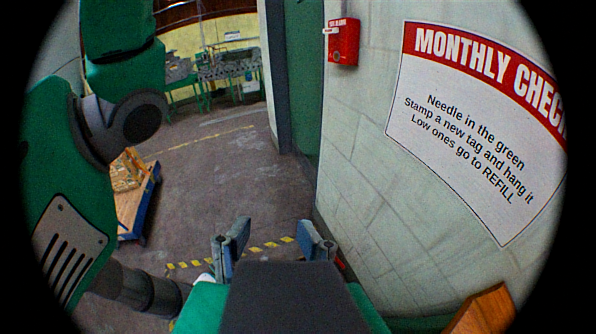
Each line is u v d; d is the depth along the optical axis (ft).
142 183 4.087
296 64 3.772
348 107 1.664
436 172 0.826
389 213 1.399
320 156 2.754
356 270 2.307
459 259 0.598
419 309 0.880
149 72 0.404
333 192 2.602
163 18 7.960
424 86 0.758
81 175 0.227
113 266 0.428
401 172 1.174
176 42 9.989
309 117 3.992
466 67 0.431
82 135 0.243
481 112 0.432
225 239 0.317
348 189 2.114
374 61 1.101
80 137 0.220
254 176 5.541
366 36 1.054
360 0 0.891
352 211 2.127
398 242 1.296
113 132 0.374
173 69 8.056
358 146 1.688
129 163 3.590
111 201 0.374
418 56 0.707
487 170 0.446
